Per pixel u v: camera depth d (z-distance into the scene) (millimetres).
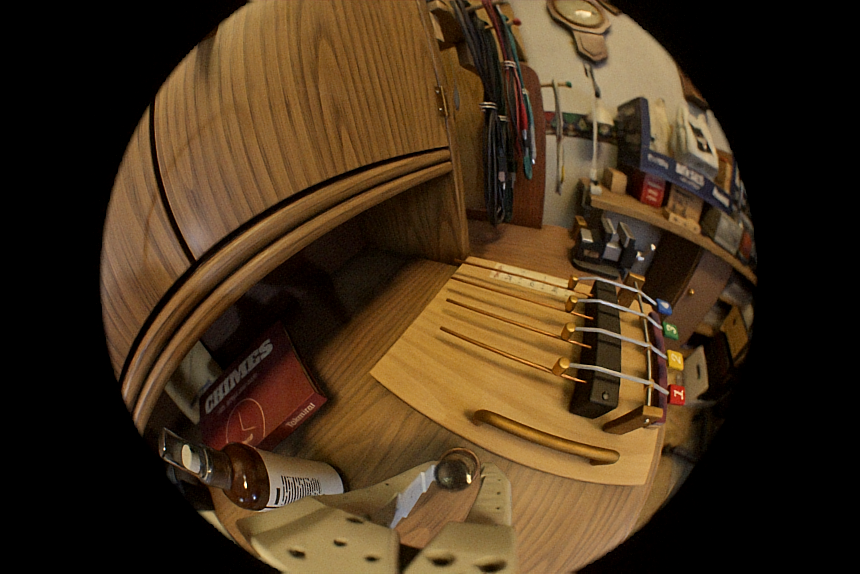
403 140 139
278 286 292
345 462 114
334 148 96
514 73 132
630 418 55
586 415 92
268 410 101
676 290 349
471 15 91
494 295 226
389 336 231
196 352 144
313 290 346
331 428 143
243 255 70
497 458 106
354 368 200
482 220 494
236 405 99
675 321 363
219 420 80
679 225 232
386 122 119
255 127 52
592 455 52
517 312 199
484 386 145
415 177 164
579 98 434
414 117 139
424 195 265
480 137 390
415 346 191
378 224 370
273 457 59
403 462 115
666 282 435
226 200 55
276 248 86
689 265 268
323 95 73
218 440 61
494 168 221
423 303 267
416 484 53
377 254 406
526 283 230
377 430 142
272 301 285
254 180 64
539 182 345
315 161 89
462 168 474
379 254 405
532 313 193
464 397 141
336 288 335
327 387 182
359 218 395
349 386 182
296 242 95
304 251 324
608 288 147
